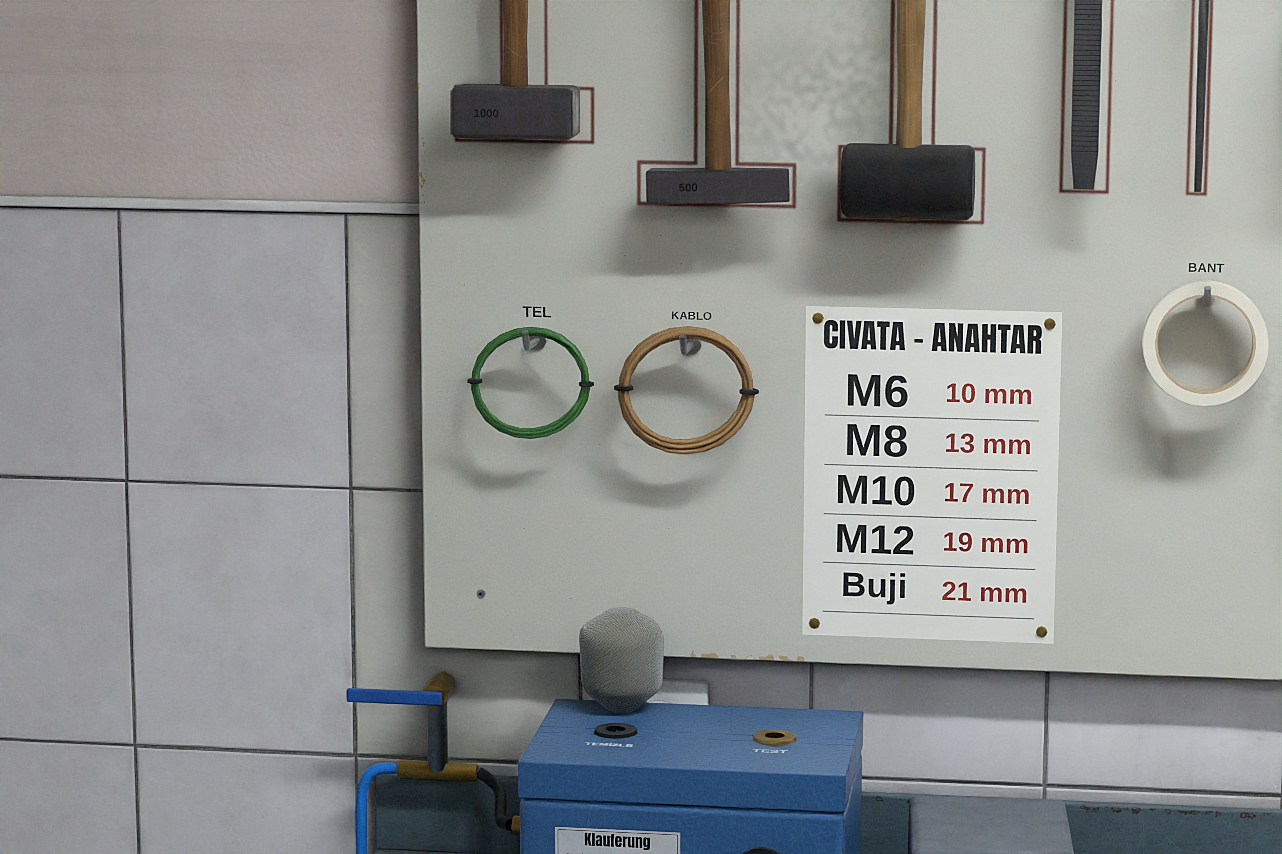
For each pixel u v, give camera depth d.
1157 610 2.743
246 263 2.830
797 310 2.736
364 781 2.865
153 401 2.866
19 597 2.920
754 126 2.711
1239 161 2.660
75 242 2.848
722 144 2.668
